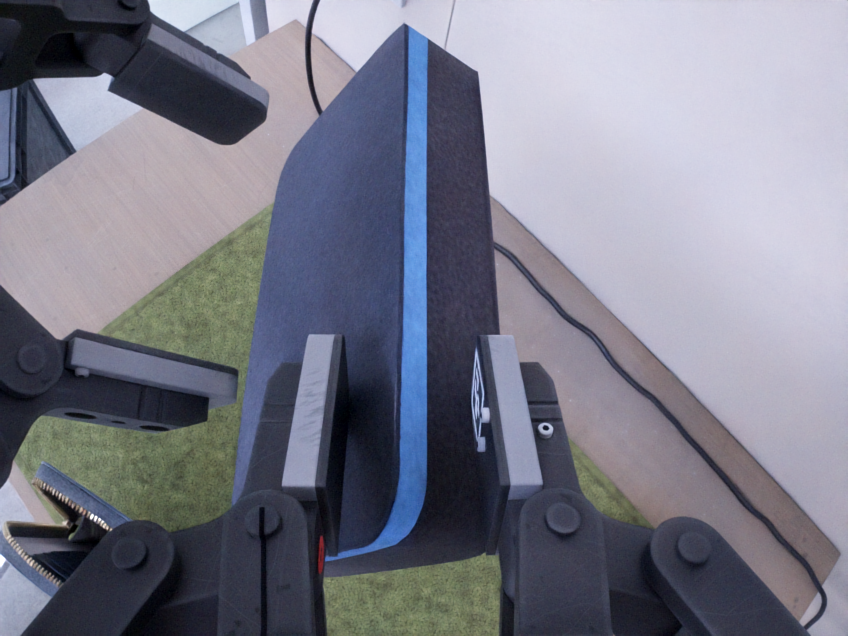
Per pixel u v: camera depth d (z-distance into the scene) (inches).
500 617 3.65
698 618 2.80
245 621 2.72
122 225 22.20
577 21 15.68
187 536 3.27
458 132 6.54
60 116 63.49
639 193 18.38
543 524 3.23
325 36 26.38
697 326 20.31
